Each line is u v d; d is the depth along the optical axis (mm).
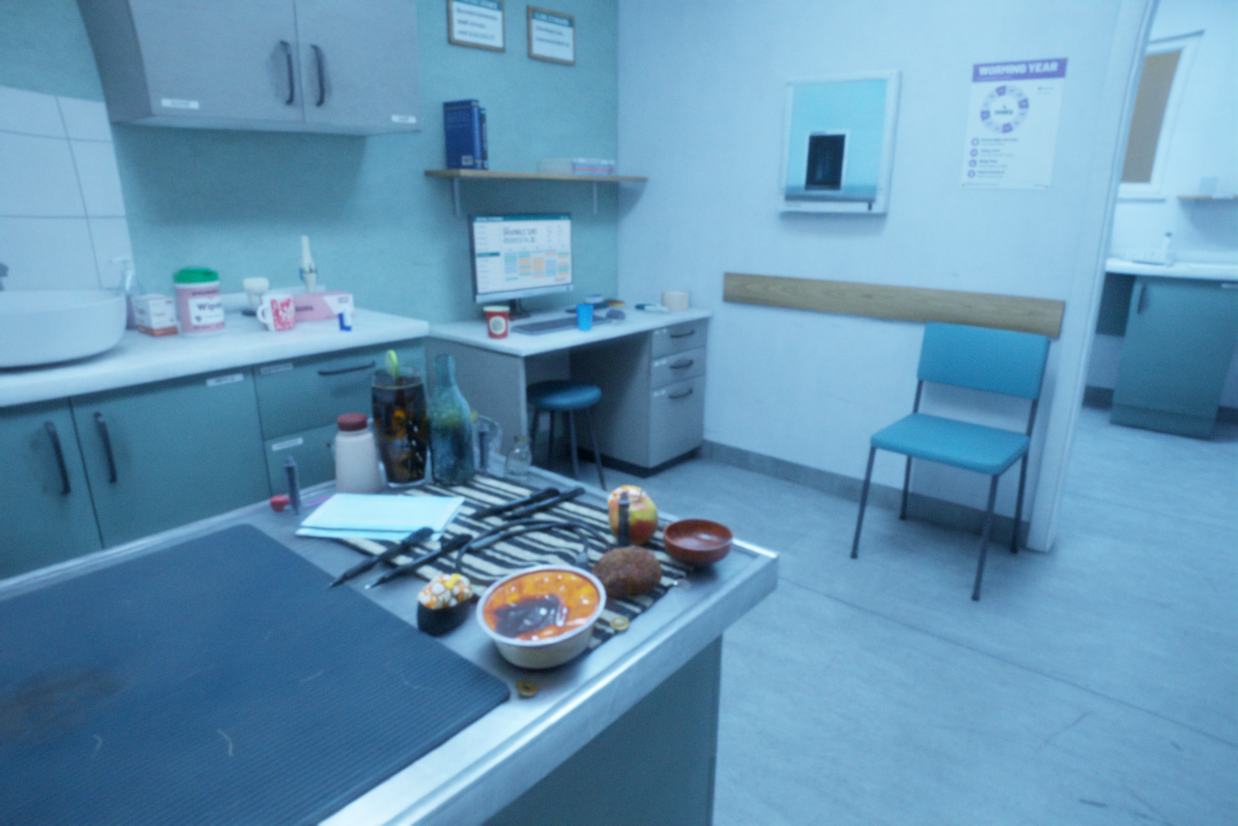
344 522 896
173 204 2112
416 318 2834
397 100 2250
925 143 2629
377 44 2163
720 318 3359
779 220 3063
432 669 629
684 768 828
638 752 743
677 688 780
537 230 2993
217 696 587
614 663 637
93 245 1970
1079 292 2404
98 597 727
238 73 1883
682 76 3210
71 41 1873
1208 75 3954
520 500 952
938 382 2659
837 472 3149
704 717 842
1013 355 2480
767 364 3252
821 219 2945
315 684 607
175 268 2151
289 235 2399
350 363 2019
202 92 1826
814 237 2981
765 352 3245
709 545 838
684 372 3320
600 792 702
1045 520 2633
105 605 713
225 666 626
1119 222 4343
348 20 2079
